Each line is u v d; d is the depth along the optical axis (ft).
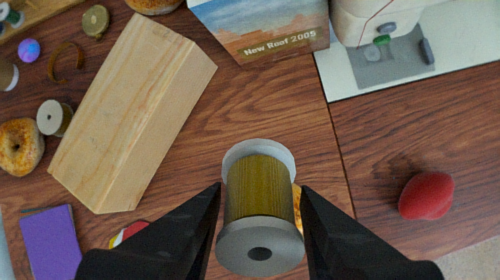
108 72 1.283
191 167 1.495
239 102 1.485
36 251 1.551
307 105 1.435
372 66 1.396
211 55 1.526
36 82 1.690
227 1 0.902
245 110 1.477
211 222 0.434
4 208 1.663
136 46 1.271
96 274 0.249
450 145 1.315
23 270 1.609
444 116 1.330
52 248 1.534
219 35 1.094
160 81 1.234
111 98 1.268
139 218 1.515
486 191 1.267
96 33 1.616
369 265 0.294
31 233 1.564
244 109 1.478
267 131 1.453
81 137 1.278
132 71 1.263
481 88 1.308
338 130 1.404
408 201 1.217
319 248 0.383
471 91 1.316
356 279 0.273
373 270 0.260
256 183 0.433
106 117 1.264
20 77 1.717
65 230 1.528
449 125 1.323
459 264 3.391
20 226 1.581
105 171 1.242
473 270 3.349
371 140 1.377
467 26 1.333
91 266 0.253
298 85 1.448
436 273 0.250
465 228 1.271
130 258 0.267
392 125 1.367
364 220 1.352
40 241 1.550
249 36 1.152
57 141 1.629
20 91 1.707
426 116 1.344
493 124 1.286
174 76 1.237
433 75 1.353
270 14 1.029
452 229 1.281
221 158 1.476
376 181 1.358
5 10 1.575
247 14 0.999
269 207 0.405
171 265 0.281
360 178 1.371
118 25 1.627
